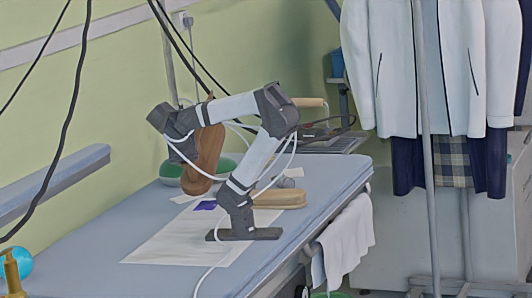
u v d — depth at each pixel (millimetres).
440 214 4197
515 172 4067
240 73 4219
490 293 4211
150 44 3571
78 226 3195
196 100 3879
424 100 3545
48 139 3050
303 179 3161
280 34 4581
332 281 3031
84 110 3216
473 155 3887
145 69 3543
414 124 3680
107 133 3335
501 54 3506
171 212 2992
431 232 3678
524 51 3679
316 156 3388
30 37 2966
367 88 3692
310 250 2882
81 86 3200
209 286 2432
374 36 3620
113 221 2971
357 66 3676
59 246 2815
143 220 2950
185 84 3801
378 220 4316
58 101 3092
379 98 3668
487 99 3584
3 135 2863
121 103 3408
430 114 3698
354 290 4540
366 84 3687
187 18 3695
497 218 4105
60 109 3102
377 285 4408
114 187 3376
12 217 2693
